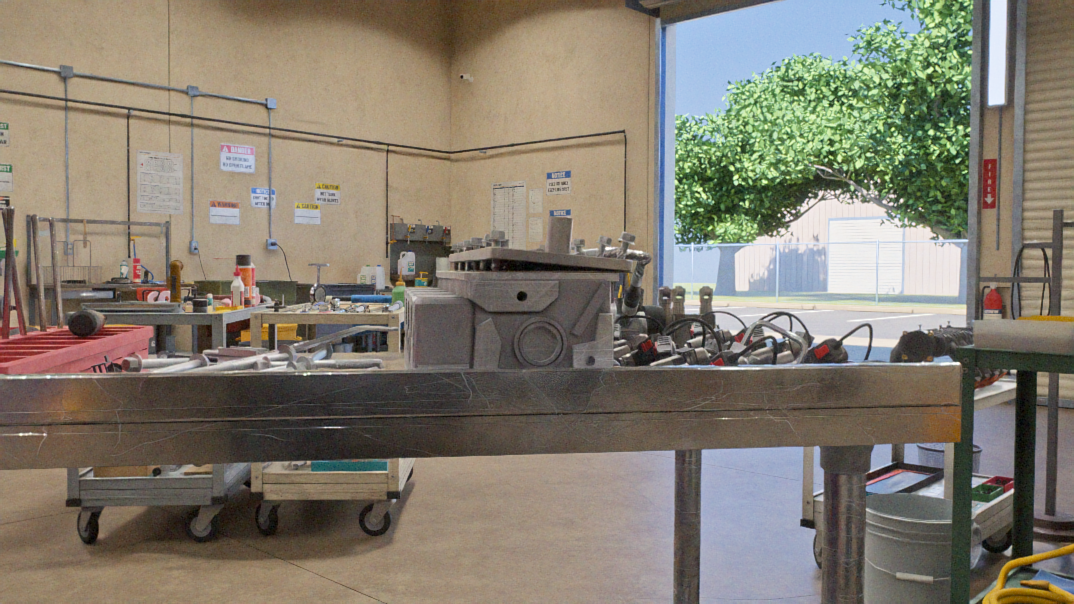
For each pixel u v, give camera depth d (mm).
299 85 10003
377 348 10239
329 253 10352
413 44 11163
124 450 707
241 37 9479
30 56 8005
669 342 986
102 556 3165
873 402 815
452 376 749
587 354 826
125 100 8621
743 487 4241
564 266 892
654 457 4913
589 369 769
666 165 9375
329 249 10351
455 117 11583
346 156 10485
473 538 3406
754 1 8514
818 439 807
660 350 976
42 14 8067
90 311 1068
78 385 699
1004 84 6998
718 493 4123
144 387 708
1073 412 6610
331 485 3352
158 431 711
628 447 777
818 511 2993
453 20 11571
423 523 3603
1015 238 6984
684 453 1341
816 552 3075
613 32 9784
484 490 4151
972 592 2863
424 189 11357
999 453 5083
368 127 10702
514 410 759
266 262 9767
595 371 769
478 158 11302
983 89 7204
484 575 2993
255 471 3333
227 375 718
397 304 3781
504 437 758
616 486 4244
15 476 4370
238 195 9504
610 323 829
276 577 2961
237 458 722
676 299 1385
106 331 1176
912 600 2404
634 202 9637
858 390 812
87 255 8407
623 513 3771
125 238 8658
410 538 3401
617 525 3593
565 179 10305
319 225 10244
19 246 7983
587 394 769
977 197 7170
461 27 11469
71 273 8308
